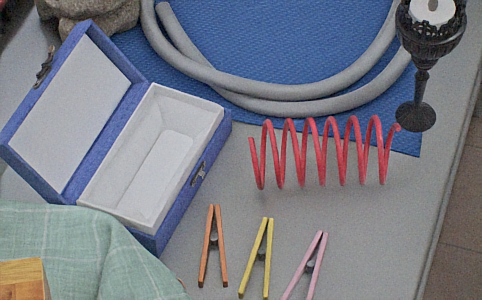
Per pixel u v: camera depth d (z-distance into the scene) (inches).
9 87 44.22
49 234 39.10
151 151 42.13
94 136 41.52
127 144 41.40
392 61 43.78
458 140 42.51
